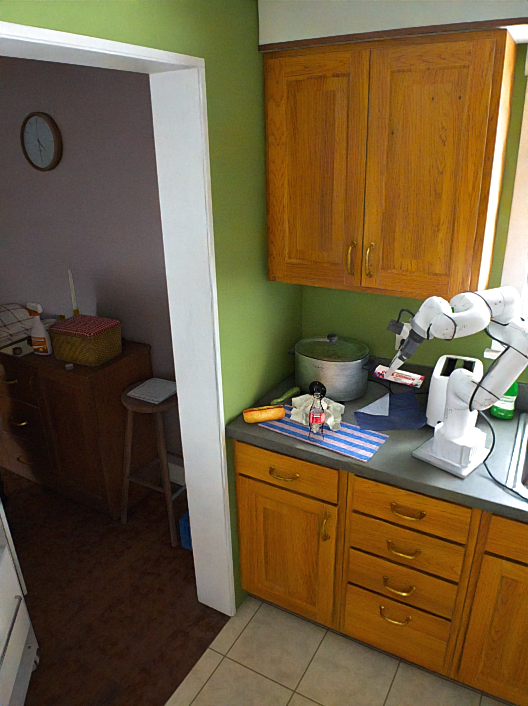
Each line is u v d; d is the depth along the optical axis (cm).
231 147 158.9
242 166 166.0
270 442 174.7
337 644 201.5
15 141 279.0
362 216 163.8
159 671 191.9
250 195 173.2
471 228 148.7
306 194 170.8
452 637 169.8
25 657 185.0
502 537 146.1
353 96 152.5
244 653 198.8
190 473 196.4
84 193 265.9
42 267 302.9
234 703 179.9
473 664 166.7
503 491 145.2
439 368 179.5
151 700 181.1
